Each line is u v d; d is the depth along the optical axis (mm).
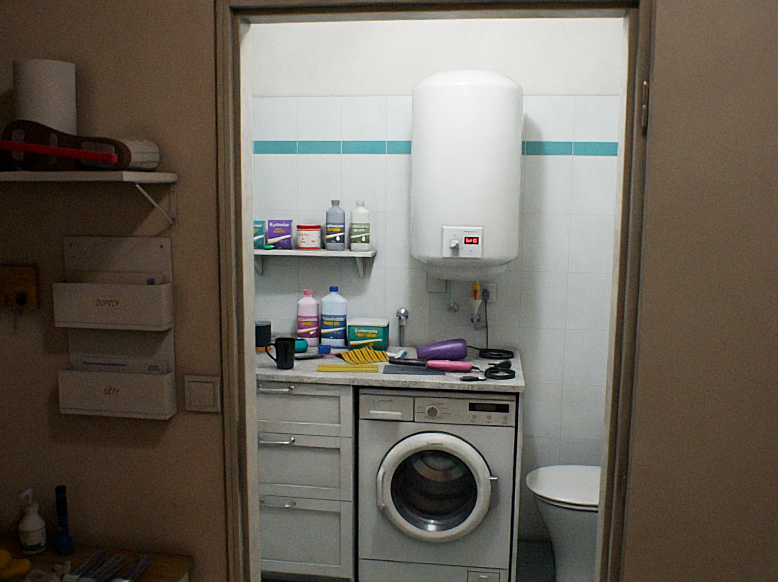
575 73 3051
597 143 3069
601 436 3238
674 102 1346
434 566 2848
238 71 1544
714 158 1320
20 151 1420
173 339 1629
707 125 1320
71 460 1712
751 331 1318
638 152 1434
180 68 1547
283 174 3270
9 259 1663
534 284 3187
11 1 1578
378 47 3145
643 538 1471
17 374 1701
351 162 3221
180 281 1613
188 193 1582
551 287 3179
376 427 2799
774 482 1323
